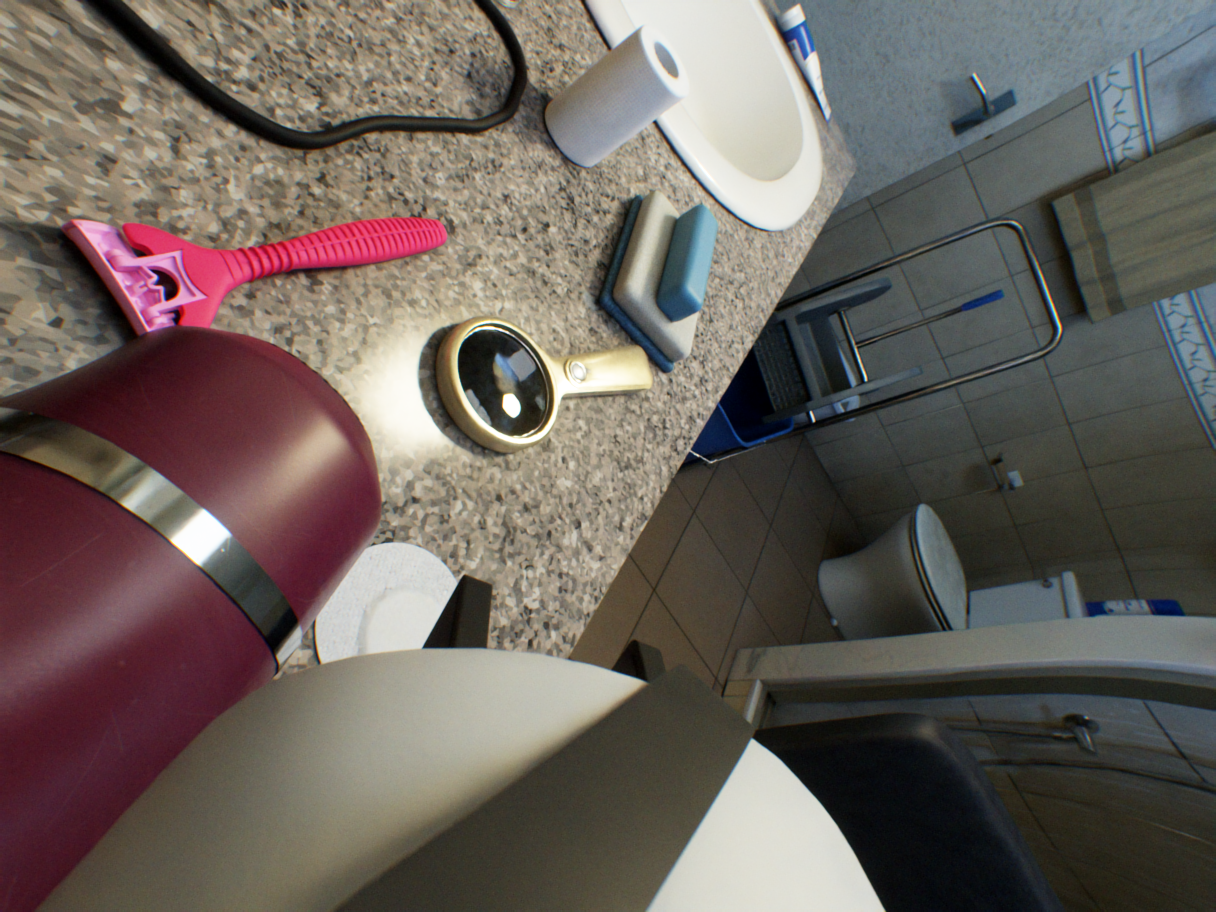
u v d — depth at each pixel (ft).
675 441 1.241
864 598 7.386
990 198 6.341
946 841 2.477
